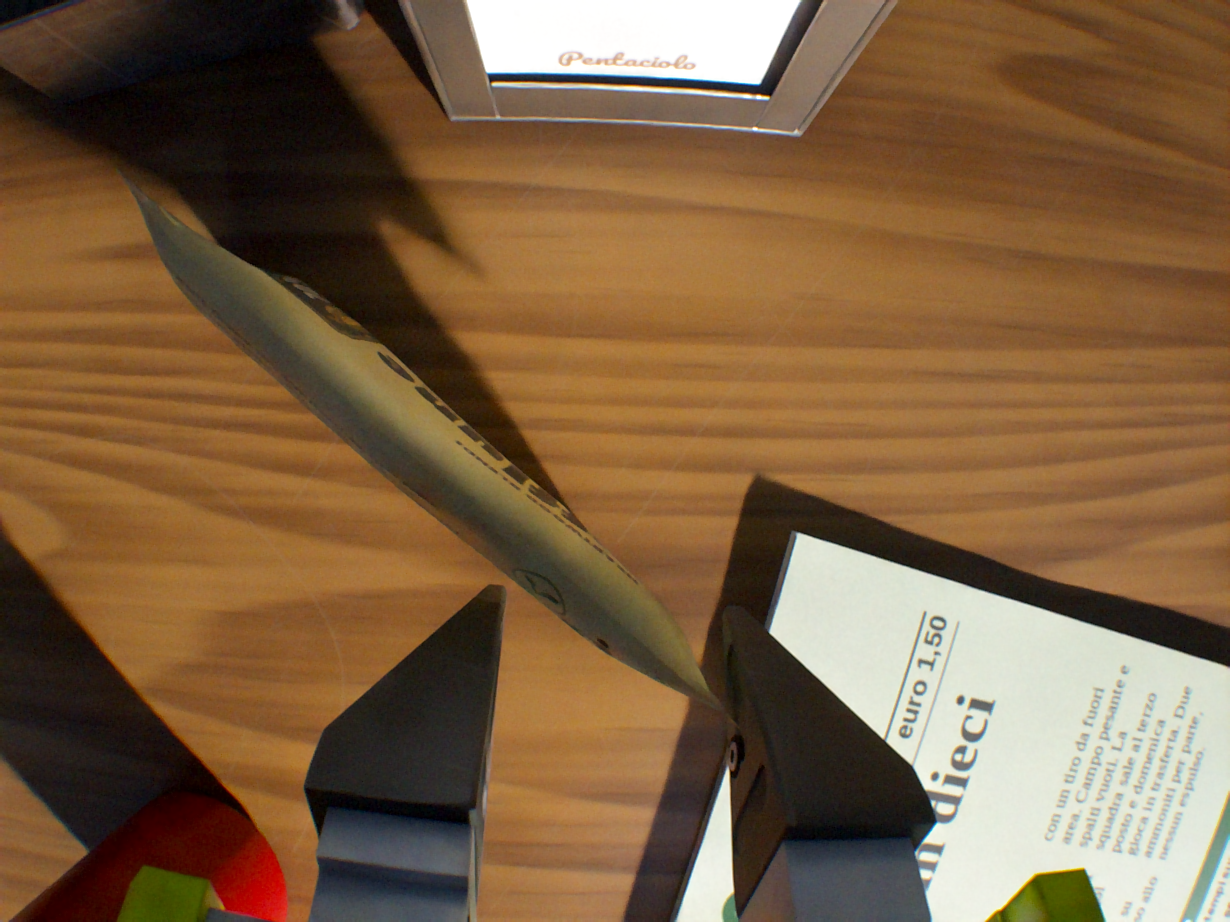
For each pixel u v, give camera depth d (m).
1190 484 0.206
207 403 0.192
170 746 0.194
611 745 0.200
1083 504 0.204
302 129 0.191
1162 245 0.203
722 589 0.200
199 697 0.194
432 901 0.100
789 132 0.195
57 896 0.132
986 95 0.199
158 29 0.164
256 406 0.193
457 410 0.195
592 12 0.146
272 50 0.190
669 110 0.184
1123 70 0.201
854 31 0.139
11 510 0.190
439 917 0.098
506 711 0.198
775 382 0.199
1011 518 0.203
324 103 0.191
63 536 0.191
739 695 0.148
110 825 0.194
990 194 0.200
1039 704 0.200
